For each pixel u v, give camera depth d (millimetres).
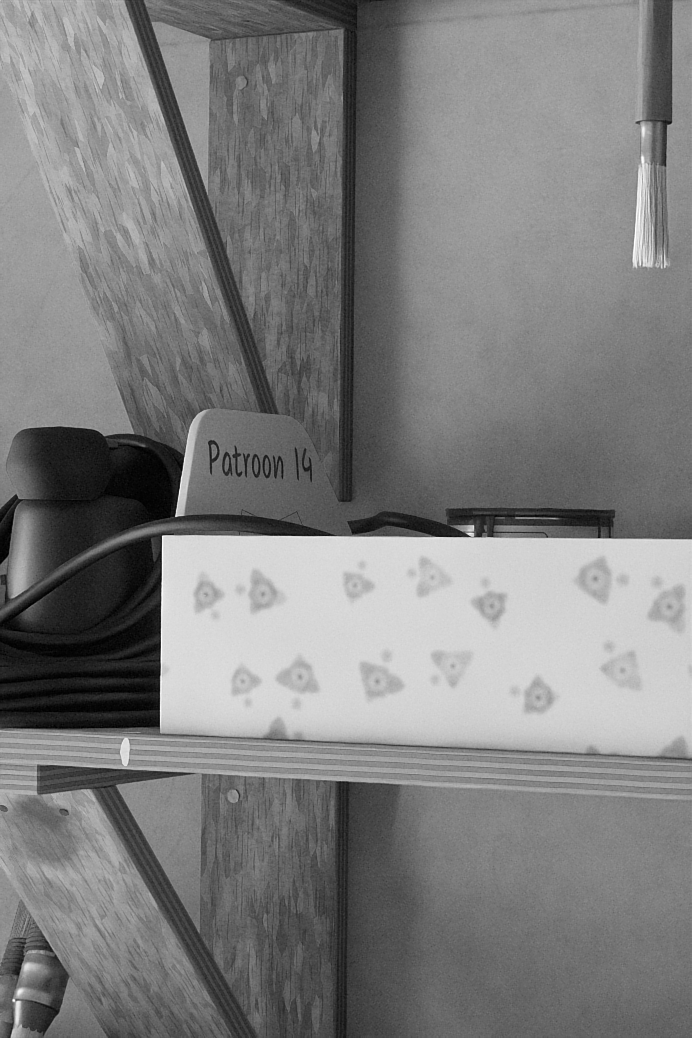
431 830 1683
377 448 1704
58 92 1526
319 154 1706
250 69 1730
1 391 1836
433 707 1278
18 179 1832
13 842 1510
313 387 1705
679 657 1222
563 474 1646
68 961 1585
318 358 1704
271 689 1318
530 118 1659
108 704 1398
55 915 1552
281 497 1449
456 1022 1673
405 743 1284
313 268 1707
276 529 1320
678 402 1612
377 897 1700
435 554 1279
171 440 1651
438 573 1278
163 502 1543
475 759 1259
